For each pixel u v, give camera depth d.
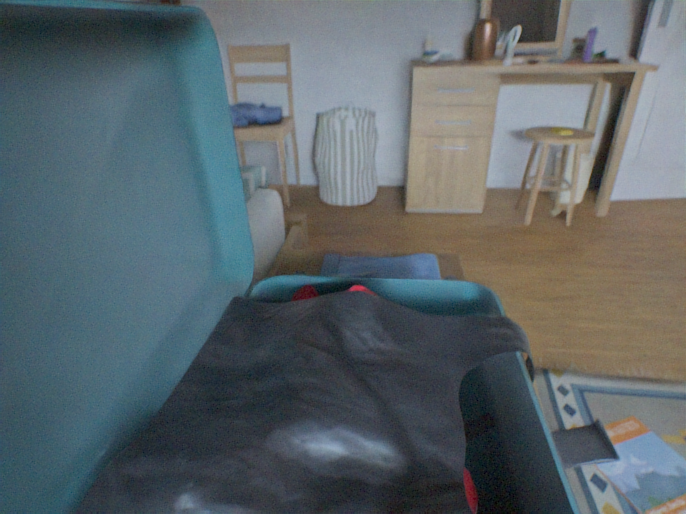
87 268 0.374
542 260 1.948
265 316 0.549
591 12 2.334
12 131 0.301
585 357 1.384
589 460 0.395
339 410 0.402
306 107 2.701
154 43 0.478
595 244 2.078
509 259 1.961
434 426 0.426
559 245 2.075
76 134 0.361
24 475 0.311
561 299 1.674
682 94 2.286
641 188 2.527
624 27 2.353
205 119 0.547
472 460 0.506
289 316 0.536
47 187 0.331
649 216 2.362
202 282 0.596
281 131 2.352
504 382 0.526
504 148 2.710
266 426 0.371
